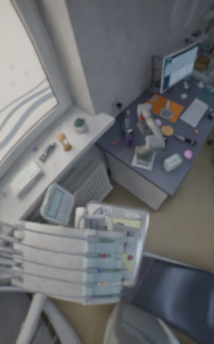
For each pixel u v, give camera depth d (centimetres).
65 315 131.6
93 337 121.6
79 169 128.6
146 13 80.7
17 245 66.1
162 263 114.3
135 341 77.6
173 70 100.3
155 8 83.9
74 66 81.3
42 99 96.7
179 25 117.2
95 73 88.9
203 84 149.7
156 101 140.4
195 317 92.8
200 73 148.5
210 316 94.0
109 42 77.7
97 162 135.7
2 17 52.7
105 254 62.1
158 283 105.2
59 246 63.7
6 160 97.2
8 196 96.8
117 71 102.2
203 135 121.6
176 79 112.9
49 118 109.3
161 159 116.8
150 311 95.2
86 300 50.6
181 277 103.4
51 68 83.1
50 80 89.2
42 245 64.4
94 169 138.7
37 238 66.2
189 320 91.0
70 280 56.7
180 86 149.0
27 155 108.4
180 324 89.1
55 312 128.6
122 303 124.5
